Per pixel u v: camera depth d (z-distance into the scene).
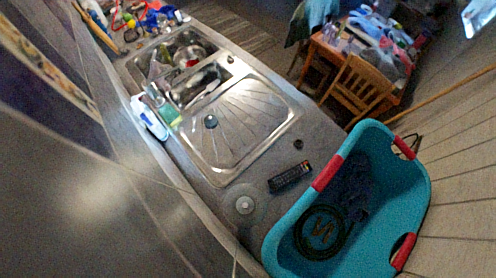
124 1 1.259
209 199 0.582
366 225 0.508
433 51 1.189
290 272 0.372
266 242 0.355
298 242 0.515
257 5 2.713
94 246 0.070
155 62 0.669
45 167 0.071
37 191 0.056
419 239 0.318
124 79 0.813
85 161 0.118
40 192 0.058
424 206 0.357
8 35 0.076
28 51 0.100
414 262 0.280
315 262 0.483
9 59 0.072
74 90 0.173
